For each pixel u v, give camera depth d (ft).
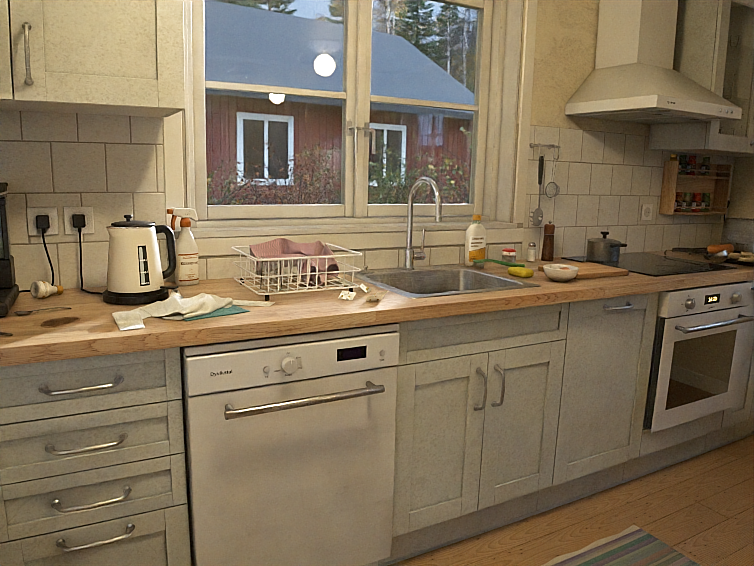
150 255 5.332
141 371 4.547
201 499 4.843
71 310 4.993
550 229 8.533
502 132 8.519
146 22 4.850
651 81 7.635
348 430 5.422
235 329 4.693
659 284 7.210
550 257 8.599
